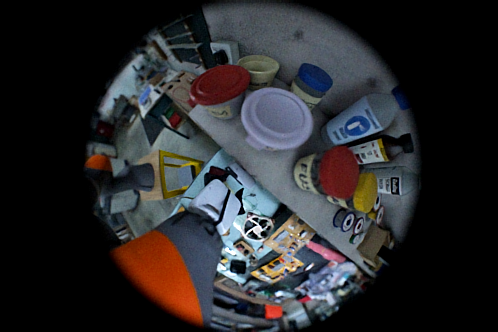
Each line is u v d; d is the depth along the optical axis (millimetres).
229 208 179
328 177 73
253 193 423
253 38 104
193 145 1251
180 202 416
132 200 951
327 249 346
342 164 73
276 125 107
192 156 1236
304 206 159
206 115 175
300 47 82
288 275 356
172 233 61
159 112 614
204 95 106
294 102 110
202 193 153
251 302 721
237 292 391
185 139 1261
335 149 75
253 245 398
